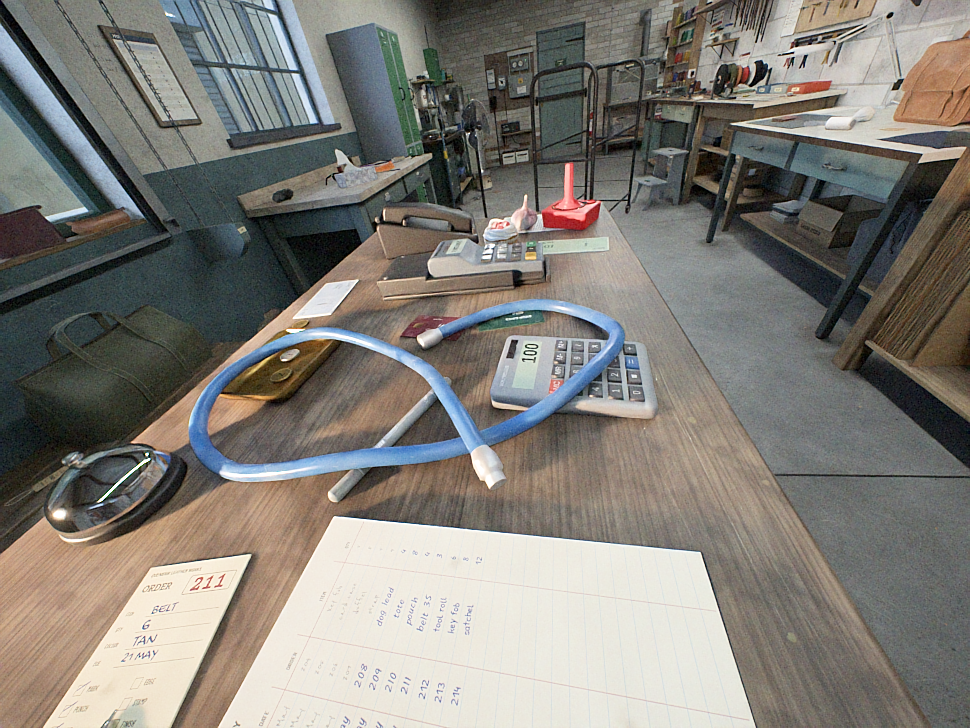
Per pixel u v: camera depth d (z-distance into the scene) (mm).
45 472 1038
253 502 273
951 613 824
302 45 2605
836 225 1895
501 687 156
